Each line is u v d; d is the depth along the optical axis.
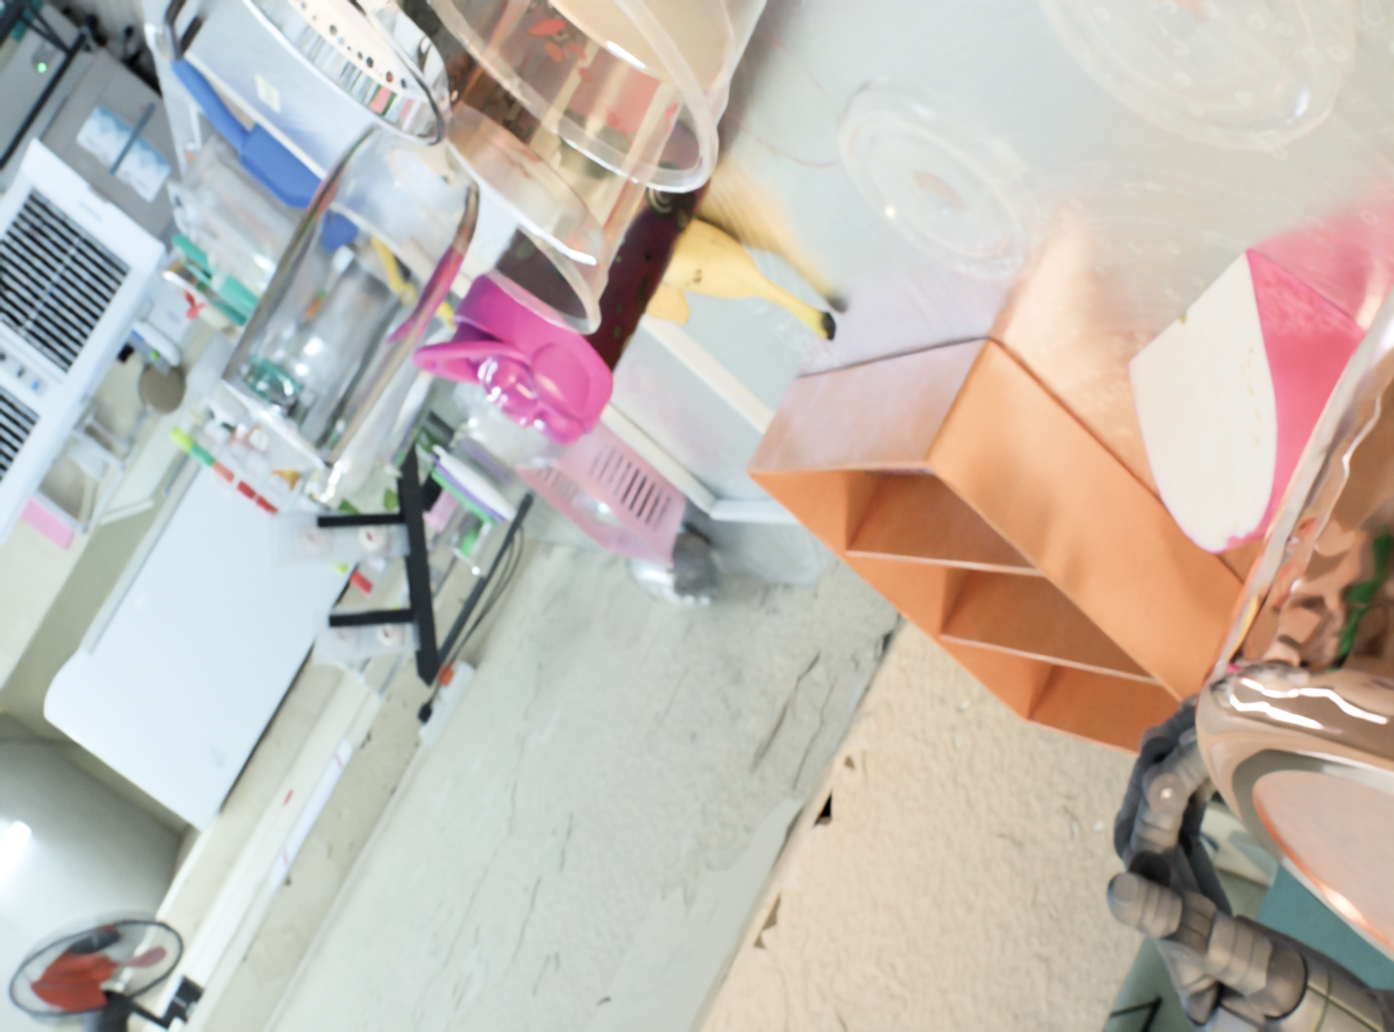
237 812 5.548
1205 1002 0.525
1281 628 0.168
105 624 5.314
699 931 1.203
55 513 7.171
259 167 1.573
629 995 1.262
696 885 1.256
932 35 0.497
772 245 0.750
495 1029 1.981
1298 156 0.424
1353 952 2.472
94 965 3.852
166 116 6.172
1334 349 0.471
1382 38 0.366
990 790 1.188
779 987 1.134
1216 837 3.177
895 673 1.162
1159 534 0.691
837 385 0.822
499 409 0.693
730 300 0.866
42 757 8.099
